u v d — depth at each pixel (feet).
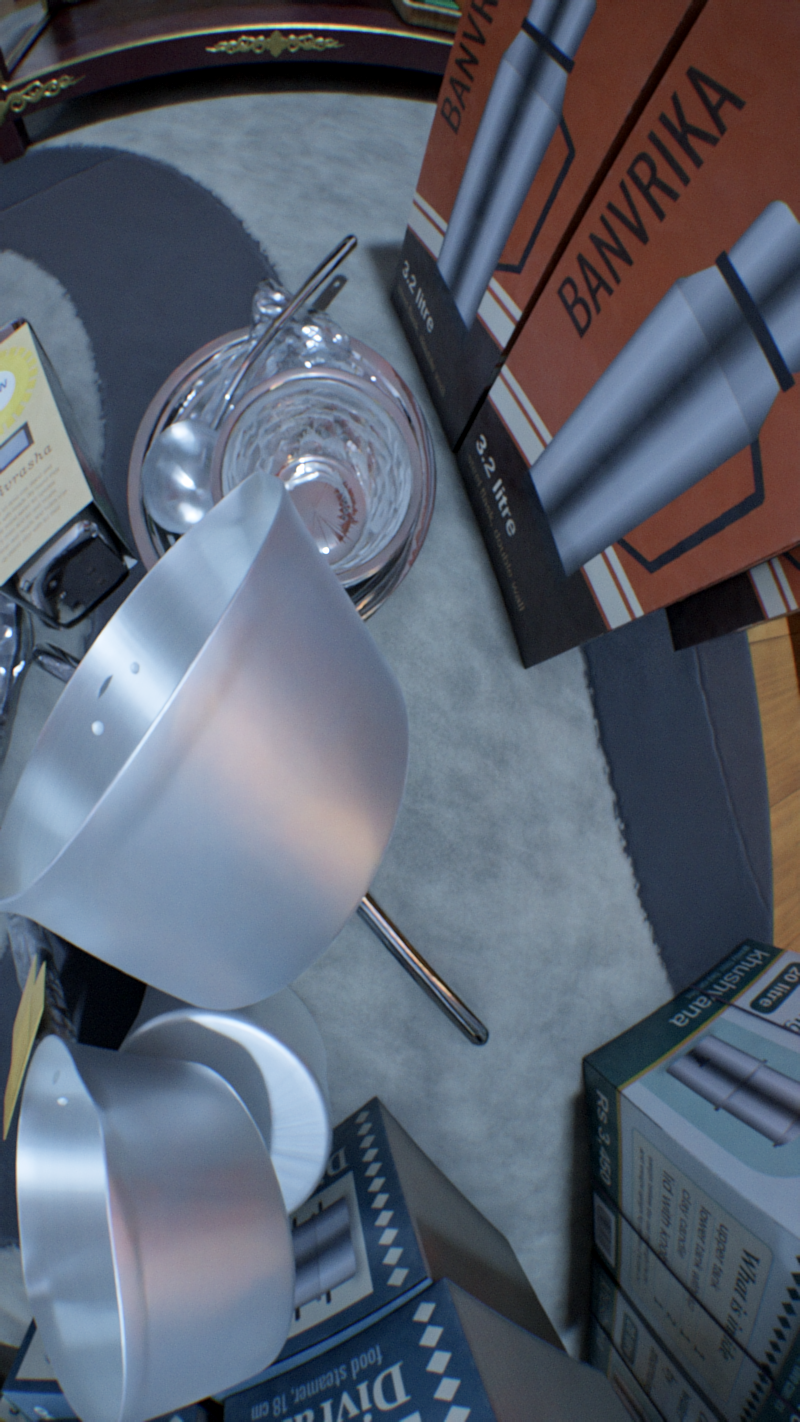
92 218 1.302
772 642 1.724
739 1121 0.768
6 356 0.860
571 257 0.701
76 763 0.693
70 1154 0.619
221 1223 0.426
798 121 0.228
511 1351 0.477
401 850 1.277
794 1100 0.714
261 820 0.399
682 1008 1.315
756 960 1.336
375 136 1.624
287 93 1.582
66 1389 0.239
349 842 0.478
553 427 0.953
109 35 1.055
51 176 1.283
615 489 0.836
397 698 0.608
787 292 0.366
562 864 1.365
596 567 0.964
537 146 0.628
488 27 0.543
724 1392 0.403
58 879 0.314
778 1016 1.017
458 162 0.853
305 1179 0.822
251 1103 0.833
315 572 0.489
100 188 1.323
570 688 1.434
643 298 0.596
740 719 1.590
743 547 0.587
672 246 0.499
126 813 0.320
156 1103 0.518
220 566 0.774
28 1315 0.740
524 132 0.635
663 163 0.436
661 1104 0.965
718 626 1.313
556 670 1.431
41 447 0.865
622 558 0.876
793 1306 0.345
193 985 0.446
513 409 1.069
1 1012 0.973
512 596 1.358
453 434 1.396
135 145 1.381
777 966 1.234
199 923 0.392
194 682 0.338
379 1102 1.156
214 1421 0.408
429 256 1.152
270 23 1.175
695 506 0.659
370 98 1.675
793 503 0.477
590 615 1.031
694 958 1.433
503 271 0.893
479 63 0.623
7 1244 0.802
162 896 0.363
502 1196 1.197
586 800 1.404
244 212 1.428
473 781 1.338
